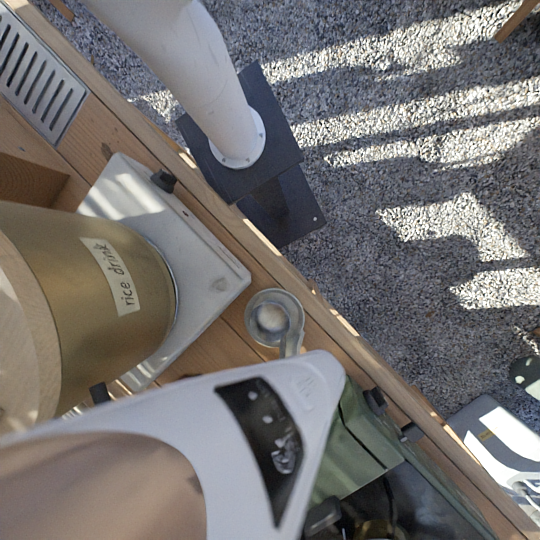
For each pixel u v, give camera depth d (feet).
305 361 0.232
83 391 0.549
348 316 3.474
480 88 2.730
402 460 0.766
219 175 1.352
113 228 0.718
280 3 2.870
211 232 1.040
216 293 0.878
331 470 0.812
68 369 0.472
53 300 0.441
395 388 1.048
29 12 0.979
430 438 1.071
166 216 0.851
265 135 1.277
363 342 2.699
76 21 3.245
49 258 0.463
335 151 3.077
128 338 0.631
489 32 2.648
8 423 0.428
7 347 0.395
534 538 1.083
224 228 1.034
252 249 1.027
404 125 2.928
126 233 0.749
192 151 1.350
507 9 2.614
